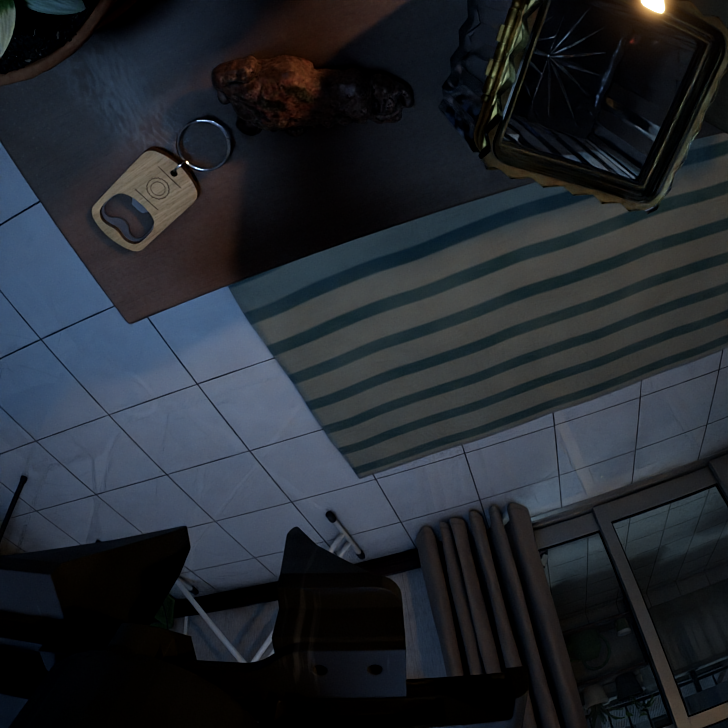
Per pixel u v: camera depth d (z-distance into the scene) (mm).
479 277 1227
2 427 1377
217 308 1205
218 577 2083
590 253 1211
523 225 1143
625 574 1786
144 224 294
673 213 1151
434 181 300
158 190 275
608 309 1335
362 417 1501
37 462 1495
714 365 1549
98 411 1379
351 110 241
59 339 1200
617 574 1841
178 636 114
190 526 1802
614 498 2013
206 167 272
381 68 252
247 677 105
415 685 116
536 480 1842
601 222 1154
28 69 153
